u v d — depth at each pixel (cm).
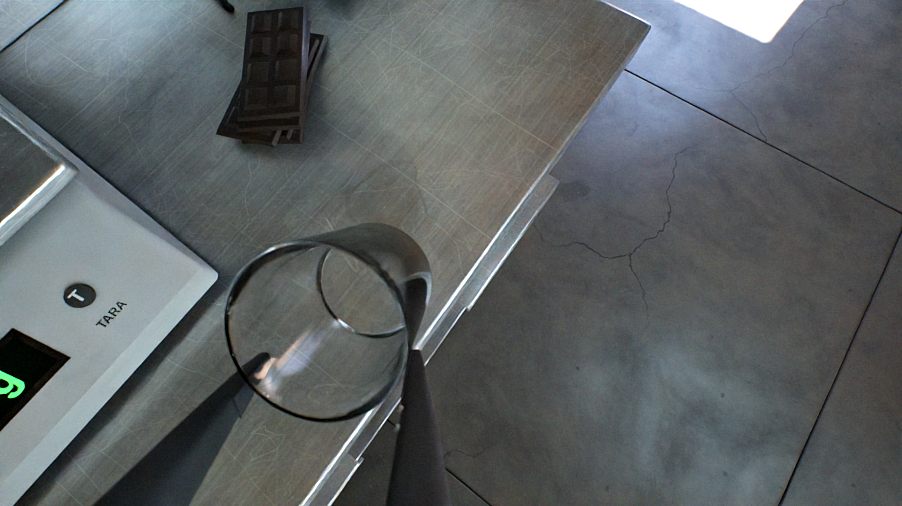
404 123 39.3
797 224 127.6
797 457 108.7
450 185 37.2
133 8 44.9
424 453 12.8
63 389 28.5
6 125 27.6
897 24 148.5
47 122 40.8
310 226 36.5
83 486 30.8
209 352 33.5
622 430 112.0
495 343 120.1
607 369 116.9
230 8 43.3
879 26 148.6
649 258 126.1
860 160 133.3
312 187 37.6
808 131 137.0
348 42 42.5
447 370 118.4
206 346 33.6
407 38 42.3
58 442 29.6
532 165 37.5
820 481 106.8
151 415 32.2
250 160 38.7
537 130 38.5
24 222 26.8
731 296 121.7
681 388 114.7
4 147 27.1
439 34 42.3
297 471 30.6
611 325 120.5
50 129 40.5
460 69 40.9
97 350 29.1
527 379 116.8
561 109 39.1
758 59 146.2
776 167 133.6
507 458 111.0
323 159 38.5
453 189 37.0
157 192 38.0
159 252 30.3
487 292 124.7
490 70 40.8
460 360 119.1
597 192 133.2
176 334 34.0
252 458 31.0
